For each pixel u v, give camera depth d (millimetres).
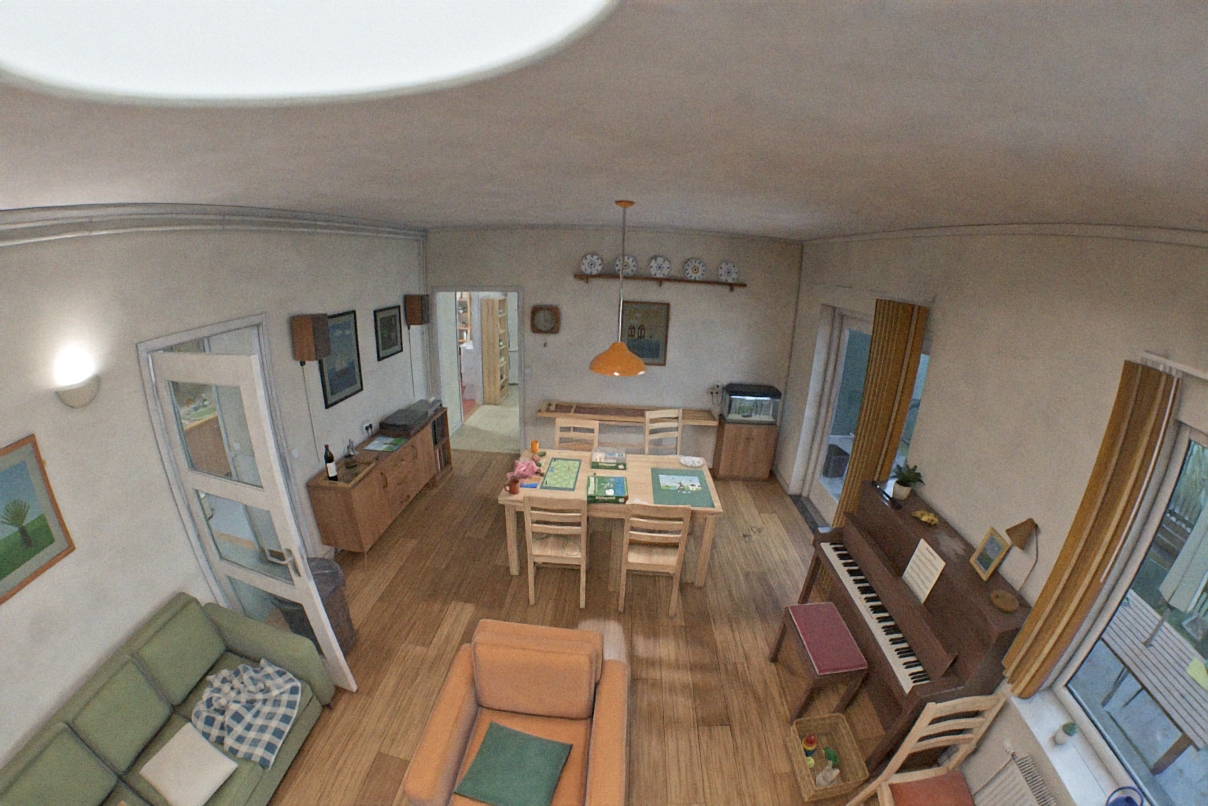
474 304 6732
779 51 640
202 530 1817
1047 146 632
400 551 3424
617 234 4522
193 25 168
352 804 1387
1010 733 1137
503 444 5749
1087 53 266
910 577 1865
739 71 756
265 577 1833
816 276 4080
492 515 4093
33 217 707
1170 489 712
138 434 1466
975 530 1785
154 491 1556
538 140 1376
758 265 4516
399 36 286
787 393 4869
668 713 2126
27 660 588
